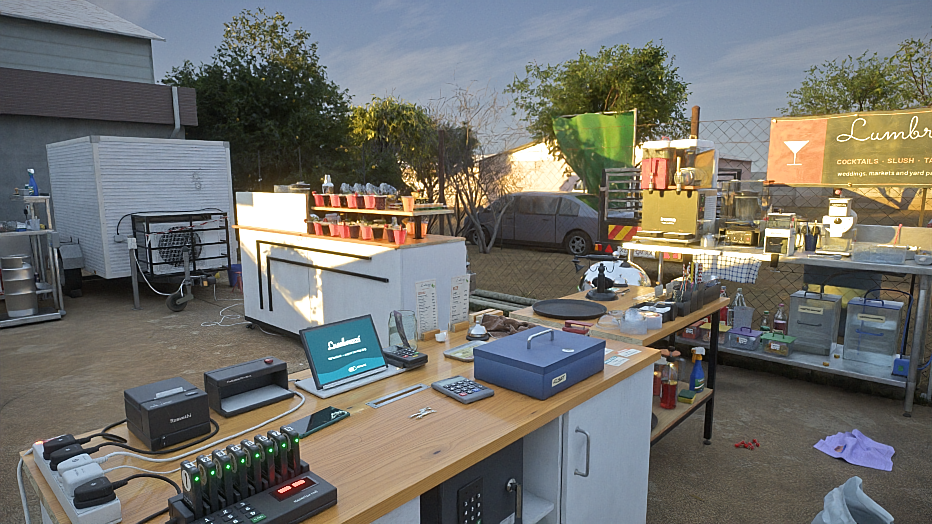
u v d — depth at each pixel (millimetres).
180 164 6230
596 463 1649
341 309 3981
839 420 3076
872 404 3290
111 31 8769
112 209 5789
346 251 3853
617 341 1994
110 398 3433
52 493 1043
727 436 2893
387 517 1042
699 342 3866
